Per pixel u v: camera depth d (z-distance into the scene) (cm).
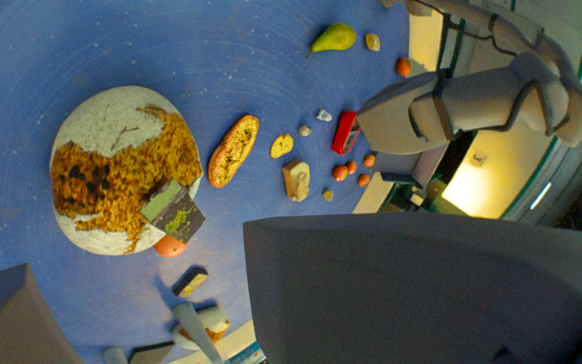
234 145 34.6
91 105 13.4
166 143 18.0
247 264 6.8
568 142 8.4
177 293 42.9
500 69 12.6
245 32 25.9
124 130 14.7
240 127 33.6
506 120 13.8
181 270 42.5
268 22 27.2
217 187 36.2
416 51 67.2
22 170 11.3
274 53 31.4
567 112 7.4
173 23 18.7
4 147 8.3
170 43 20.0
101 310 28.3
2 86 5.8
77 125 12.3
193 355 79.7
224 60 26.5
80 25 10.8
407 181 93.7
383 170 96.2
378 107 22.9
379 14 43.8
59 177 12.0
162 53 20.0
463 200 95.0
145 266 33.9
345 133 55.9
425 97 18.9
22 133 10.2
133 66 18.3
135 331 39.6
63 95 13.2
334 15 34.7
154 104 17.1
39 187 14.0
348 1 34.6
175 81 23.3
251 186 45.5
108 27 13.5
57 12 7.7
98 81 15.9
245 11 23.8
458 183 94.7
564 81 6.8
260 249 5.5
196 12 19.7
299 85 39.5
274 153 44.4
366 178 94.1
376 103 23.1
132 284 33.0
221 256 51.2
